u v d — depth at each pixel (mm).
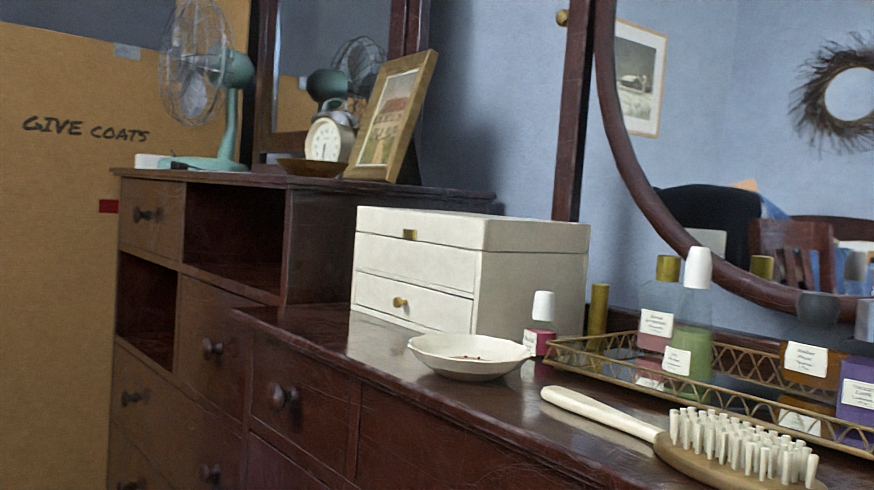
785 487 390
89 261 1725
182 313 1300
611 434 493
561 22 961
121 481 1508
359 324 833
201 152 1872
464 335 689
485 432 523
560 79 1120
